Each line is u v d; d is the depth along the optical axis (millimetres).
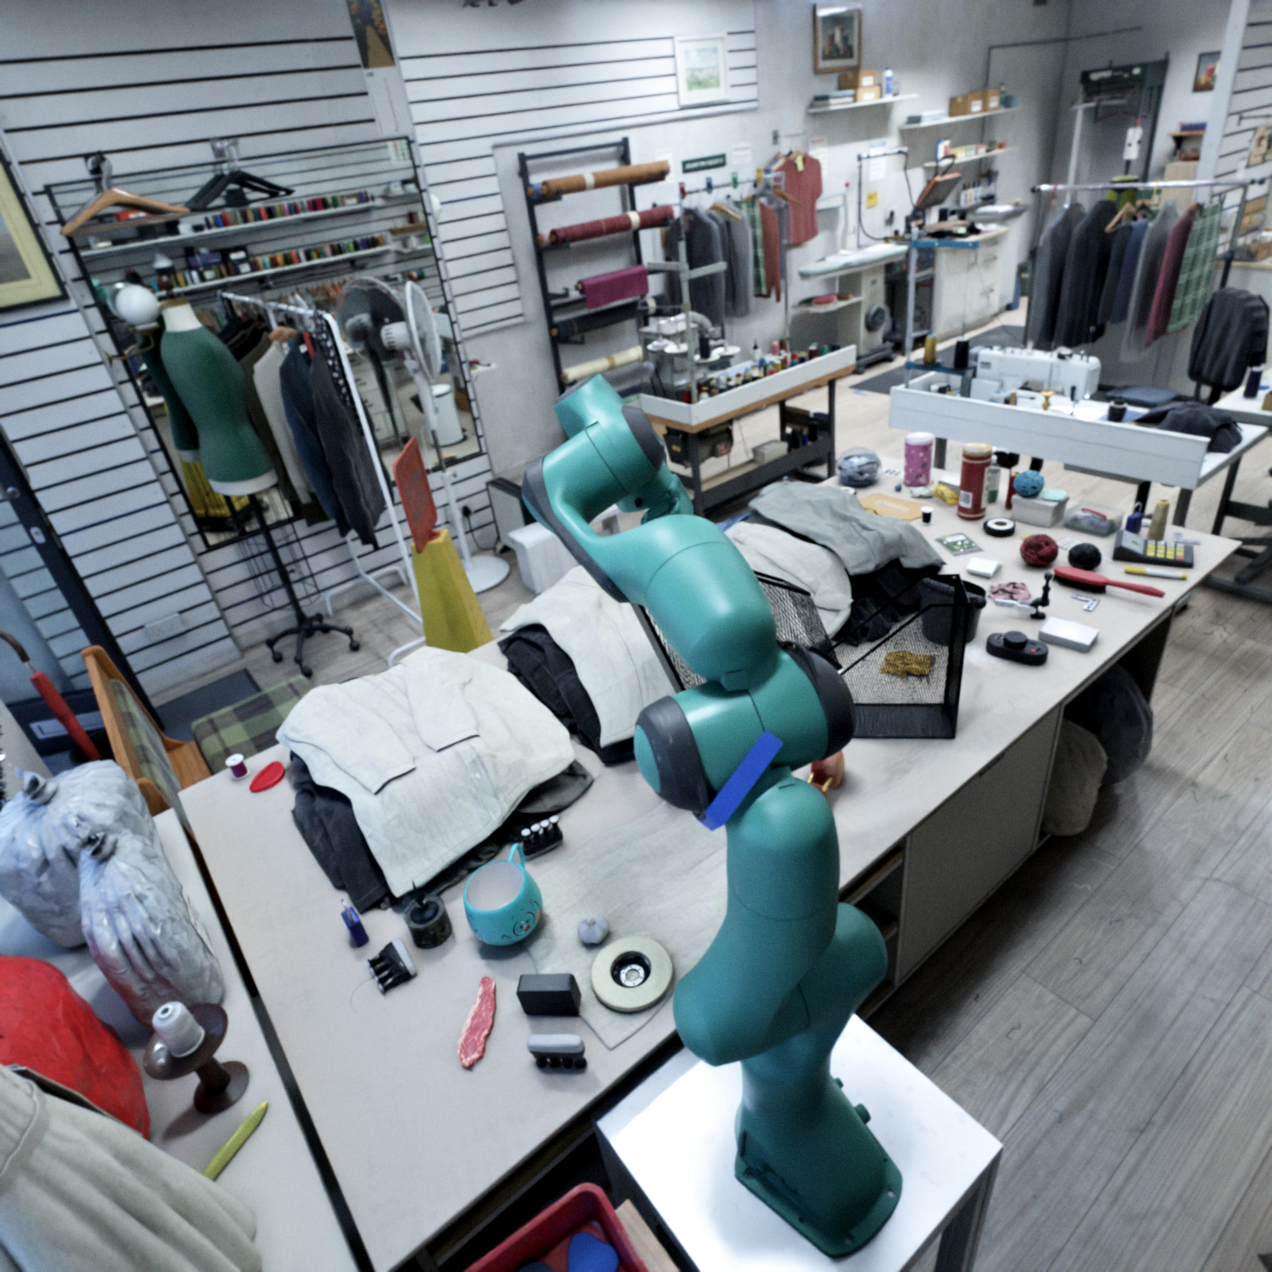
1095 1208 1582
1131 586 1901
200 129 3145
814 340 6904
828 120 6141
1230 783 2458
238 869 1535
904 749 1584
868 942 877
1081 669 1724
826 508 2105
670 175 5463
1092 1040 1861
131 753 1938
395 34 4149
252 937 1391
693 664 739
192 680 3787
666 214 5096
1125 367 5163
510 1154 1035
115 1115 1056
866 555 1883
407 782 1433
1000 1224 1581
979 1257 1541
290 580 3626
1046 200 8295
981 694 1696
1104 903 2163
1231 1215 1542
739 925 784
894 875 1748
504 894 1357
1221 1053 1798
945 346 7026
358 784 1485
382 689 1698
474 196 4692
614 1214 768
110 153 3015
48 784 1405
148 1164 873
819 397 6242
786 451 4416
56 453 3166
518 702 1682
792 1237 965
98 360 3144
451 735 1539
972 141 7254
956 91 6896
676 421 3888
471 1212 1223
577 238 4786
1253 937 2023
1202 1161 1625
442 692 1680
